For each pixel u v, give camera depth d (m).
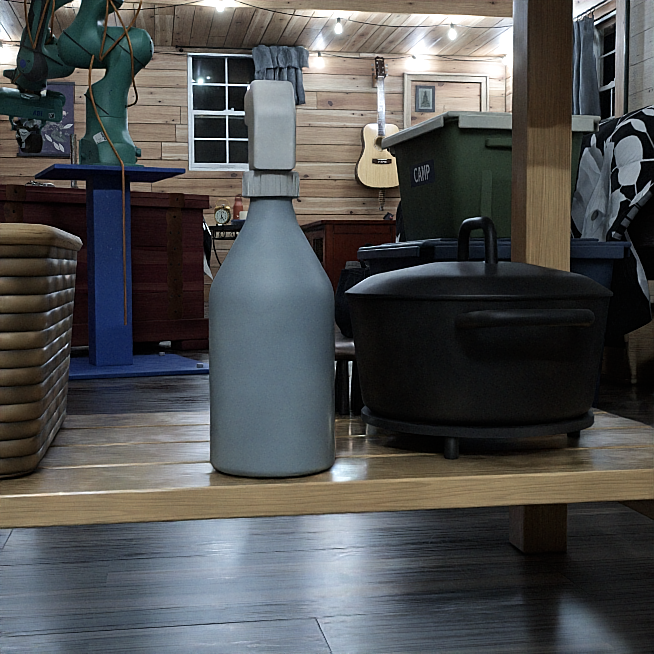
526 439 0.750
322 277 0.626
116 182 2.712
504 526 1.082
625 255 1.895
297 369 0.609
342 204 8.094
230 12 6.773
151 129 7.809
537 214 0.956
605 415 0.868
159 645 0.745
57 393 0.736
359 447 0.719
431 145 1.984
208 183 7.906
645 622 0.790
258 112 0.609
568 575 0.910
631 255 1.961
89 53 2.680
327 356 0.626
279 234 0.620
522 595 0.855
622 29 4.929
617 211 1.897
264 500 0.598
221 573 0.920
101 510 0.583
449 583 0.888
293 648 0.739
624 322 1.939
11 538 1.041
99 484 0.600
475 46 7.841
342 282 3.962
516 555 0.974
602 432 0.780
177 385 2.381
